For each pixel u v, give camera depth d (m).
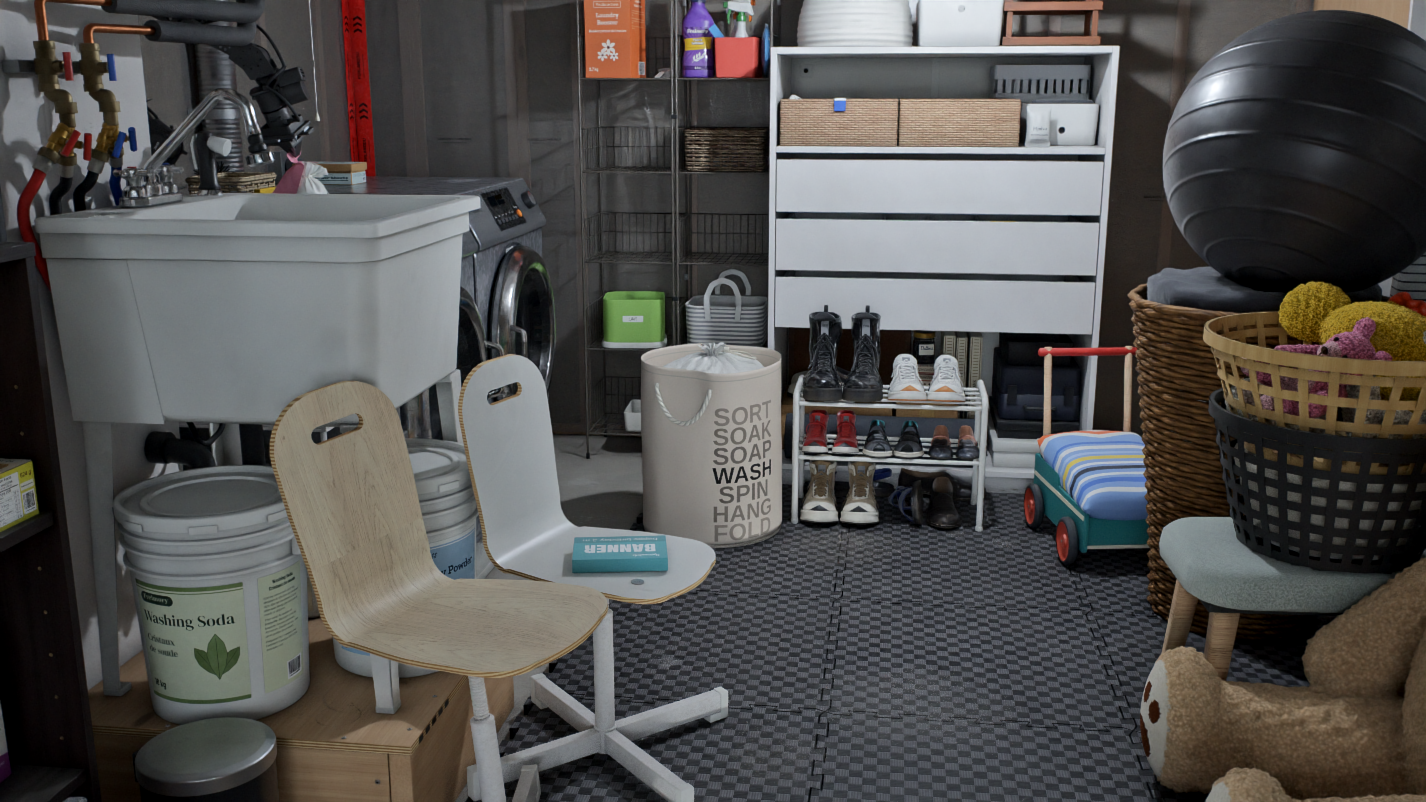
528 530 2.460
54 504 1.765
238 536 2.109
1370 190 2.574
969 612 3.165
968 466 4.162
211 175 2.502
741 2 4.198
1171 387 2.925
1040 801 2.326
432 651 1.857
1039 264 3.941
